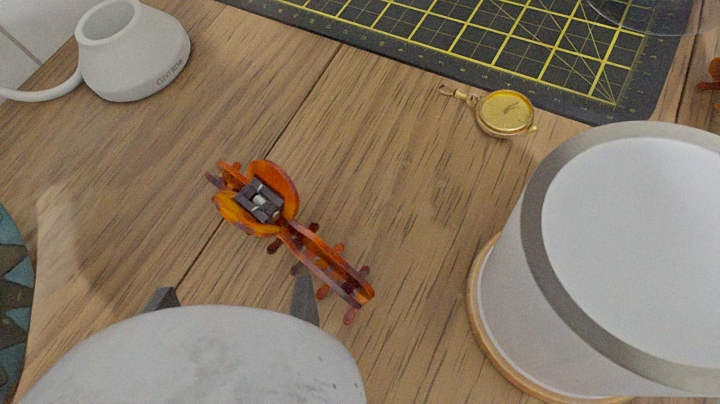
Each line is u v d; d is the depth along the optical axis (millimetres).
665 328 81
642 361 78
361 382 86
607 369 85
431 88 215
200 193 204
